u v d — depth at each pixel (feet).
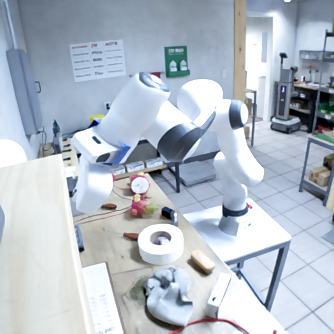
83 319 0.299
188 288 2.347
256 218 3.982
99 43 8.303
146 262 2.737
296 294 5.182
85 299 0.344
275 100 16.738
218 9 9.449
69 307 0.315
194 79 10.251
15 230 0.472
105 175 1.632
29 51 7.530
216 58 10.264
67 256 0.405
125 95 1.473
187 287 2.216
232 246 3.722
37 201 0.570
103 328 2.014
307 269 5.770
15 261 0.395
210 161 11.872
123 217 3.523
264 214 4.352
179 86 10.115
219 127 2.816
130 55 8.895
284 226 7.333
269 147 12.950
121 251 2.914
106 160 1.554
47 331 0.283
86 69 8.477
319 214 7.653
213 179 10.308
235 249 3.659
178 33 9.244
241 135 3.206
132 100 1.455
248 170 3.317
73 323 0.293
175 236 2.847
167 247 2.694
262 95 17.421
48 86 8.198
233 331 1.931
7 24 4.559
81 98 8.807
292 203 8.353
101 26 8.115
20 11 6.971
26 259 0.399
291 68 13.842
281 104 14.351
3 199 0.585
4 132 3.066
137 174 4.062
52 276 0.366
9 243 0.437
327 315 4.627
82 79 8.555
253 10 13.526
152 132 1.734
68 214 0.521
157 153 10.647
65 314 0.305
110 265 2.719
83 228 3.339
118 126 1.525
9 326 0.287
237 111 2.635
